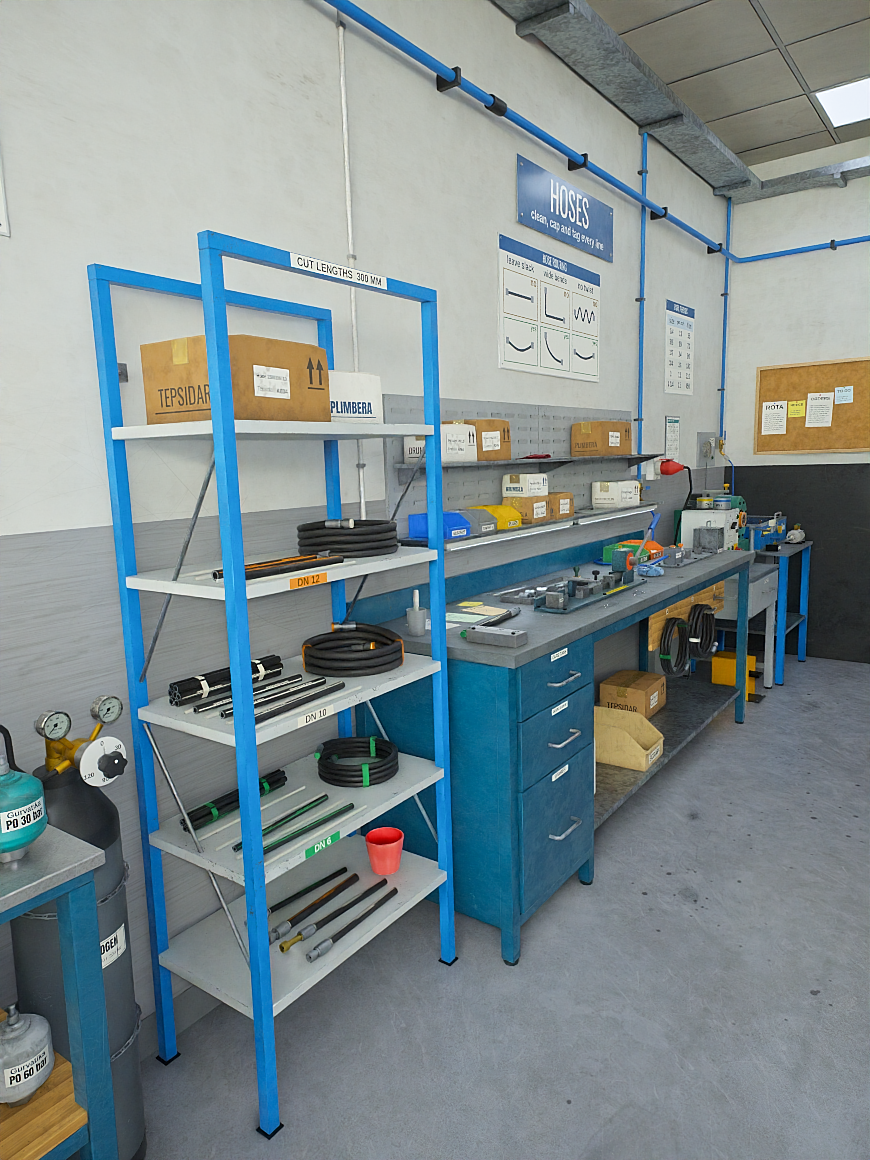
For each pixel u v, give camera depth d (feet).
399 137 7.996
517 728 6.950
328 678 6.386
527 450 10.443
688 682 13.684
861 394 16.056
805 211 16.236
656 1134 5.440
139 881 6.108
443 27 8.458
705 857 9.014
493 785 7.035
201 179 6.136
